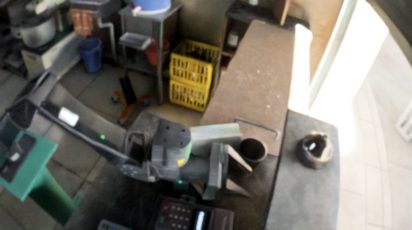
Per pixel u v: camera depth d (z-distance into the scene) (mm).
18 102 325
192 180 481
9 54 2069
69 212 865
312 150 453
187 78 1896
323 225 377
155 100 2131
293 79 1010
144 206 573
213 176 459
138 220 545
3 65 2208
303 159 469
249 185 649
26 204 1283
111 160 459
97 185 591
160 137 417
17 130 437
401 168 1859
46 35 1750
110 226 509
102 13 1666
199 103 2144
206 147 620
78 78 2231
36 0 1630
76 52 2219
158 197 567
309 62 1739
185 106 2115
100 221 524
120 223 531
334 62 1359
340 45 1295
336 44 1320
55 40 1900
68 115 383
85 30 1721
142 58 2012
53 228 1228
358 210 1547
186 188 518
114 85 2210
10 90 2007
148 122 762
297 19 1521
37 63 1852
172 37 2019
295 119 557
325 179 448
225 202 608
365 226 1448
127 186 605
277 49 1171
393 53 3919
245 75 983
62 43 1966
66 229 487
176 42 1984
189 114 2062
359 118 2298
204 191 504
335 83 1451
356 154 1943
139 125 750
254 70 1016
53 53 1893
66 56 2091
